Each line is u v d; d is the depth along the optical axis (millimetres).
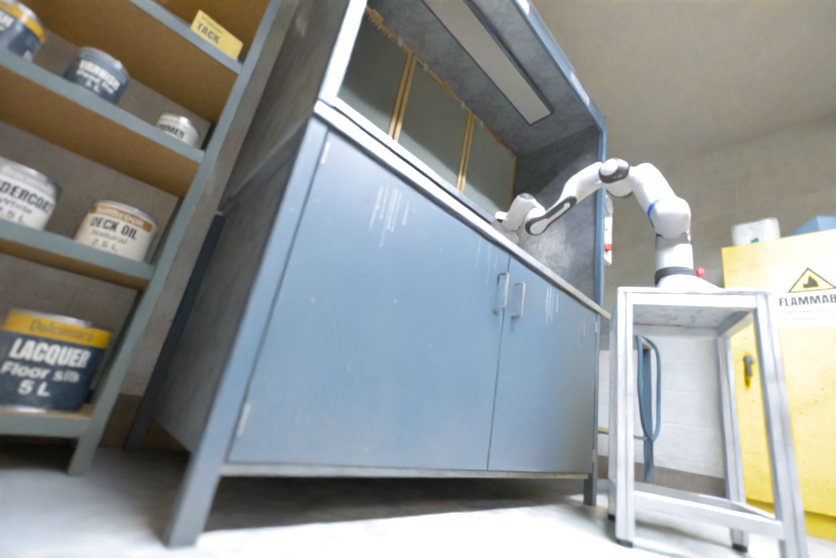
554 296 1441
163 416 1014
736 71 2280
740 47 2146
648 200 1393
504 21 1650
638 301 1135
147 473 902
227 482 940
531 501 1359
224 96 1257
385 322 855
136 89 1256
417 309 929
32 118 987
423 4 1635
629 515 960
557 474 1338
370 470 803
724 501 1163
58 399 806
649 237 3040
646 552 936
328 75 805
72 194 1113
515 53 1782
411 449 865
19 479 718
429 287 968
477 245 1134
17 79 852
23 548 475
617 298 1182
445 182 1896
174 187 1230
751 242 2207
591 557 822
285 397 676
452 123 2023
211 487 579
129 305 1177
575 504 1448
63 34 1118
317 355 729
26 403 765
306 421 699
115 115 906
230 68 1113
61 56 1132
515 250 1260
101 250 859
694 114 2612
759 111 2511
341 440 744
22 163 1048
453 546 742
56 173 1094
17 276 1016
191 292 1257
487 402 1080
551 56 1667
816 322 1824
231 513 724
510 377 1174
